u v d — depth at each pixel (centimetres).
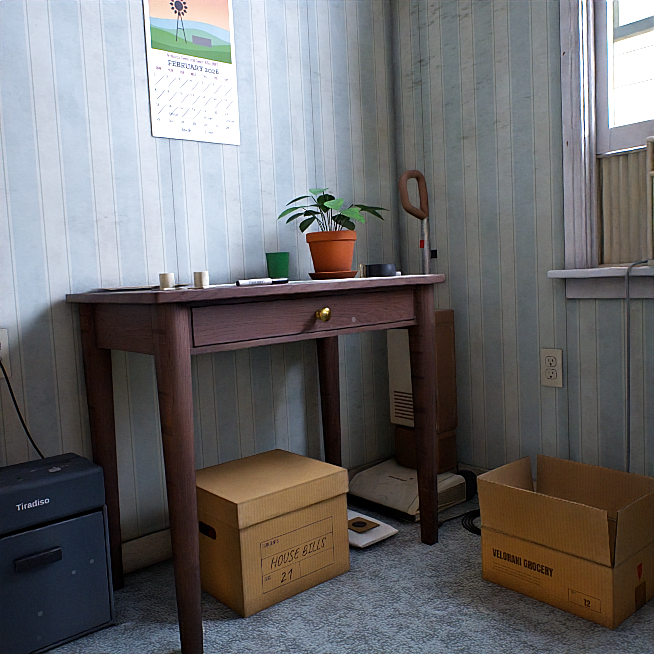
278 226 202.5
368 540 179.7
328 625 141.7
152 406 176.6
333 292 155.0
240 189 193.1
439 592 153.7
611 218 183.9
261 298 141.5
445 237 222.2
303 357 210.3
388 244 234.5
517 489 147.5
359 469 226.3
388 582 159.8
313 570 159.0
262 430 200.5
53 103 157.8
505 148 201.4
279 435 204.8
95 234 165.2
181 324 127.3
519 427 206.3
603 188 184.5
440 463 210.1
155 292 121.6
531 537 147.2
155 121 174.6
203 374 186.6
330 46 214.4
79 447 164.0
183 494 129.1
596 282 181.5
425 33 221.1
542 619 139.8
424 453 177.8
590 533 135.5
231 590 149.5
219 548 152.2
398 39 230.5
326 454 210.7
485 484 154.3
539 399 200.0
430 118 222.7
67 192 160.5
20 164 153.3
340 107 217.9
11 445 153.5
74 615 139.8
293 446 208.6
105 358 158.6
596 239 184.9
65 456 152.3
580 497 163.9
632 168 177.9
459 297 219.9
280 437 205.1
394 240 236.5
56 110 158.3
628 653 126.3
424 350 174.6
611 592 133.8
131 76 170.4
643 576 142.8
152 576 169.5
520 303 202.1
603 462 185.9
